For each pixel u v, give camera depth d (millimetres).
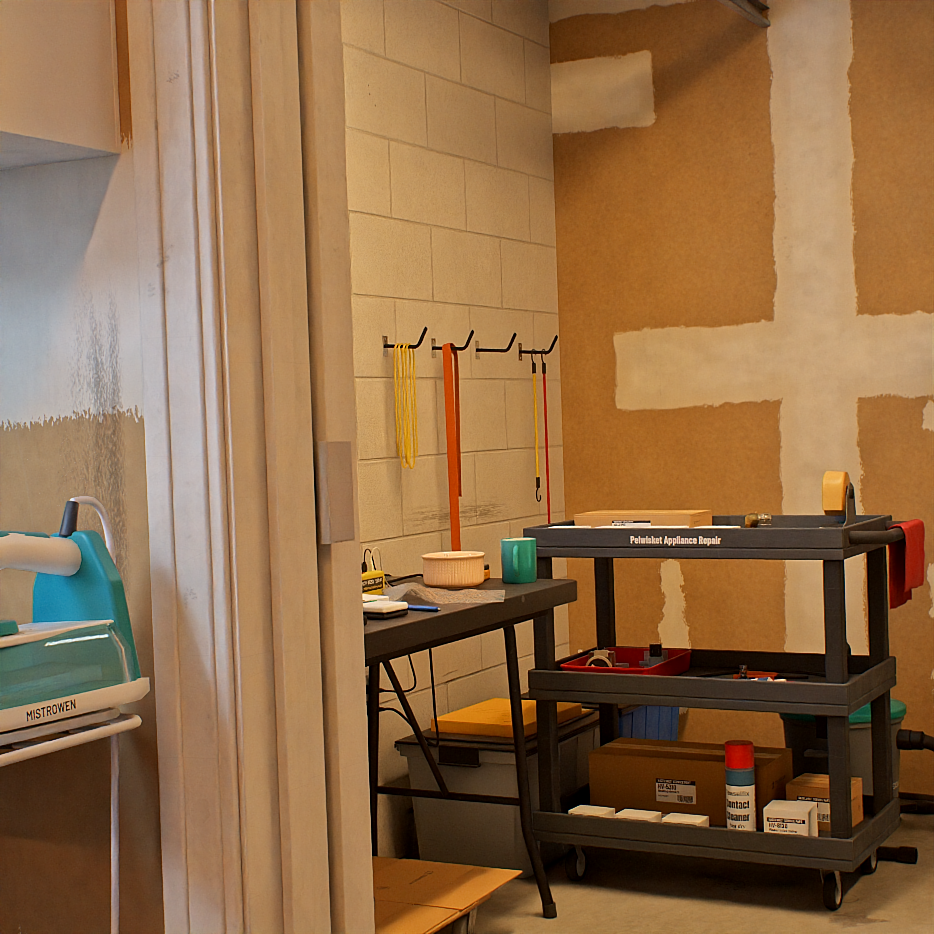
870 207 4625
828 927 3530
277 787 1386
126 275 1380
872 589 3878
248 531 1356
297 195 1427
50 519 1430
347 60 4032
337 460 1469
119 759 1406
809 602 4757
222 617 1337
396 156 4233
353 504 1487
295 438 1398
